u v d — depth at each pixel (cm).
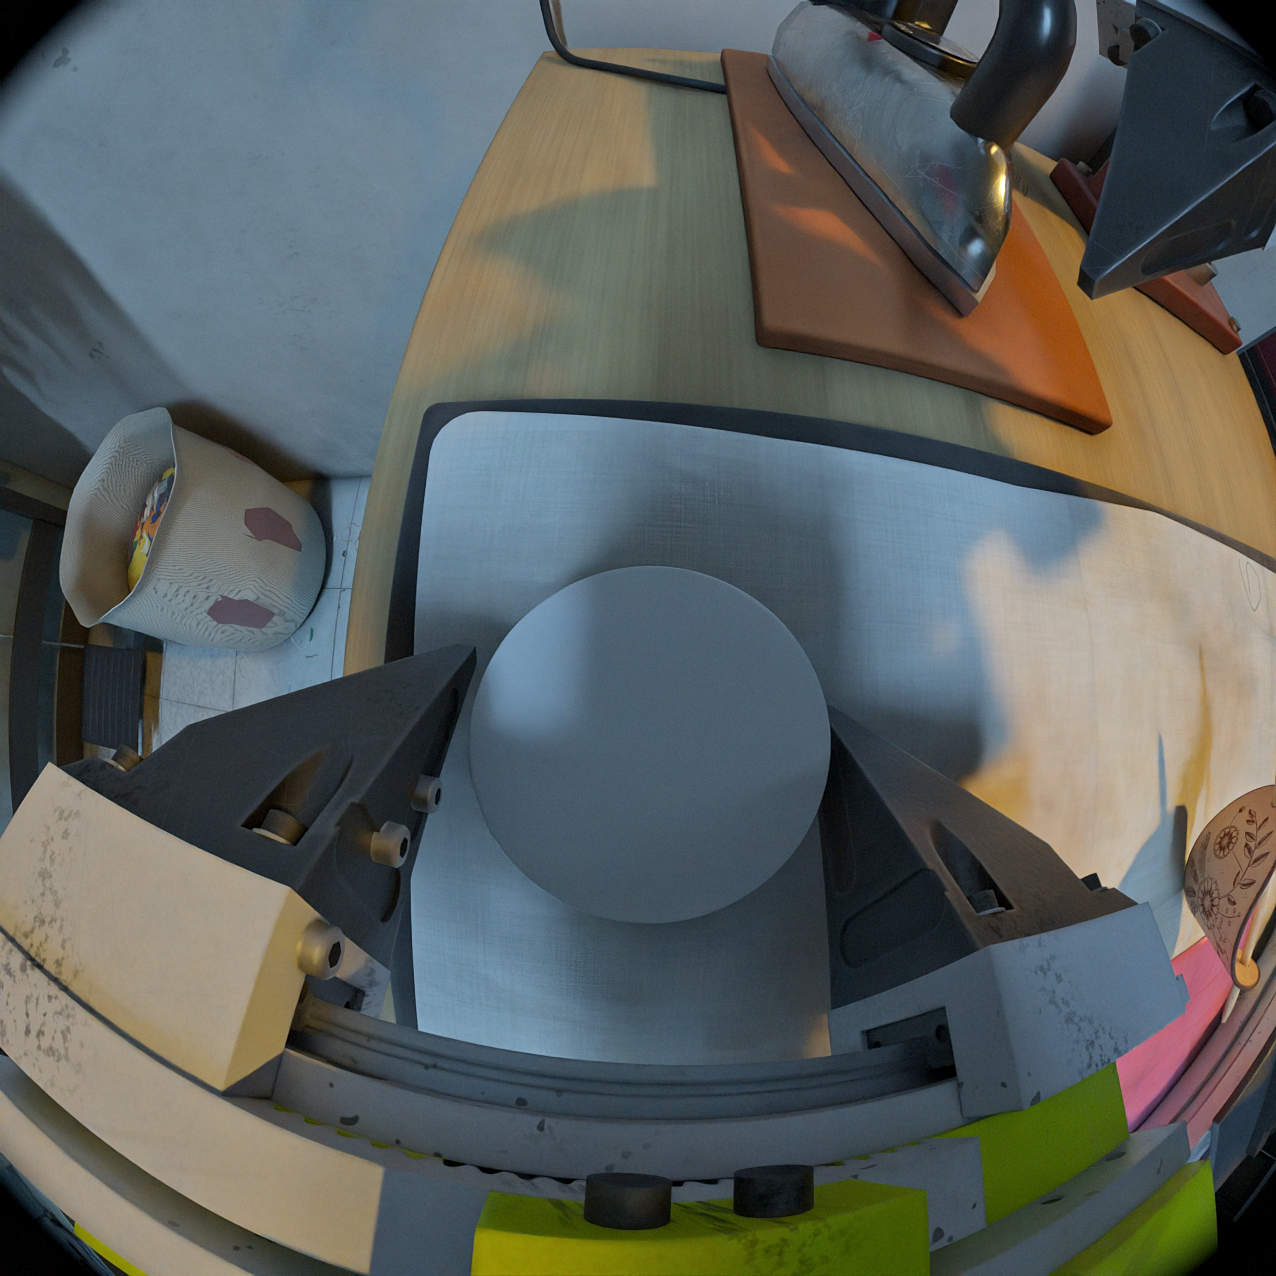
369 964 5.0
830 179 14.0
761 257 13.2
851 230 13.5
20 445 49.5
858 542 11.5
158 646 90.9
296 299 42.0
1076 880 5.1
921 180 10.8
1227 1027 8.1
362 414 71.3
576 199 14.9
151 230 23.7
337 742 5.7
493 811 8.2
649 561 11.4
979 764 10.9
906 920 5.6
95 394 45.9
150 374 46.9
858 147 12.3
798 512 11.6
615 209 14.8
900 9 8.8
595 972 10.1
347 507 95.8
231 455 65.3
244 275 35.5
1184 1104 7.0
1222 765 10.8
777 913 10.4
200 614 61.3
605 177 15.1
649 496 11.6
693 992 10.1
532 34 17.1
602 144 15.5
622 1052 9.8
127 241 23.2
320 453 84.1
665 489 11.6
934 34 8.2
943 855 6.0
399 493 13.2
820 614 11.3
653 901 8.0
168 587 52.6
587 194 14.9
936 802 7.0
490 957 10.1
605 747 8.4
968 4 9.5
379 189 29.7
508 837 8.1
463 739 10.8
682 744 8.4
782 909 10.4
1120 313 15.4
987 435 13.8
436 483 11.5
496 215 14.7
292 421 70.4
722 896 8.1
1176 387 14.9
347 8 11.3
